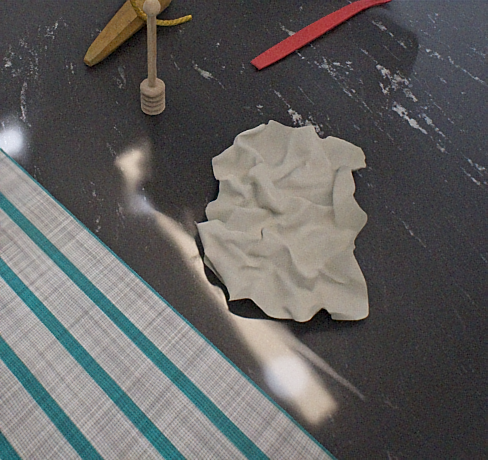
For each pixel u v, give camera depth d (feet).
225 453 1.041
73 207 1.401
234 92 1.632
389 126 1.530
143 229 1.354
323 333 1.179
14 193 1.429
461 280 1.243
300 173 1.406
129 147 1.517
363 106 1.579
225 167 1.454
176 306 1.229
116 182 1.445
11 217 1.384
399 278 1.251
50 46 1.791
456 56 1.693
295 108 1.584
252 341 1.174
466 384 1.106
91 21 1.863
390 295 1.227
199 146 1.510
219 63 1.712
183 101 1.617
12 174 1.467
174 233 1.344
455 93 1.598
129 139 1.534
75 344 1.179
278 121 1.556
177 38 1.793
